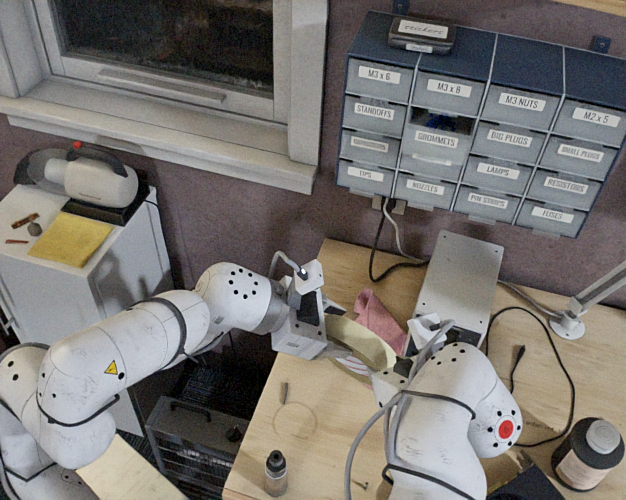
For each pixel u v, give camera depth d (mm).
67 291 1284
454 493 535
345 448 1001
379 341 851
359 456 992
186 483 1692
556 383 1107
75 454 626
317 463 981
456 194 981
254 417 1032
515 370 1124
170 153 1307
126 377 625
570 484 956
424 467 532
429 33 867
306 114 1125
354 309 1183
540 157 889
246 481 955
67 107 1311
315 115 1121
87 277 1200
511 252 1236
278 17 1117
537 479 931
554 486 924
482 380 596
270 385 1077
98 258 1233
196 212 1441
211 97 1264
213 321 765
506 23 918
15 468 765
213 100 1261
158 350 651
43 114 1290
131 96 1350
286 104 1247
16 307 1406
